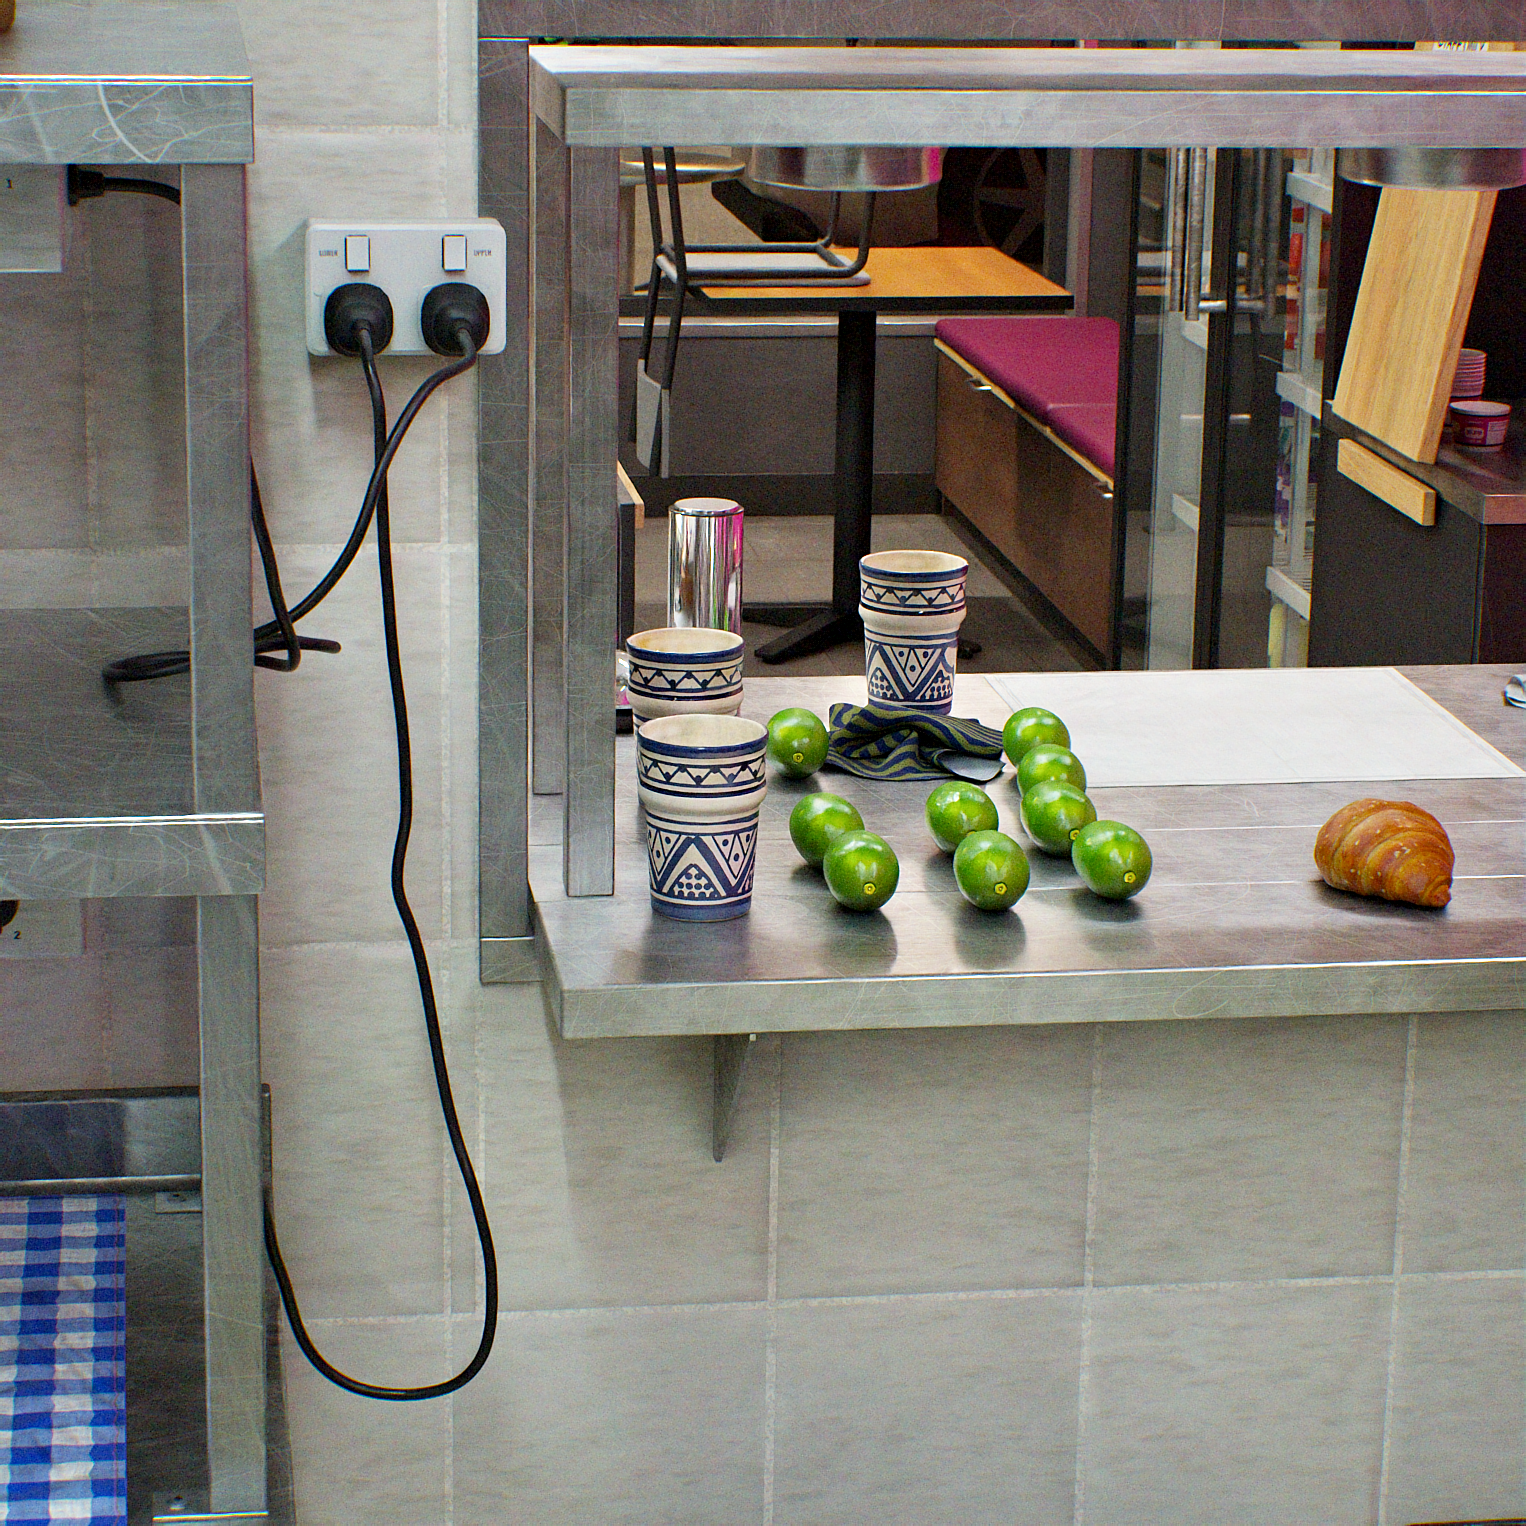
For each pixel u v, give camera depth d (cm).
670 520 278.4
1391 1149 254.2
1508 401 521.1
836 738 274.1
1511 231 526.5
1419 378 474.4
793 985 227.2
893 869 238.6
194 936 238.8
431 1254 246.4
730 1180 248.0
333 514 233.2
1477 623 461.9
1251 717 288.8
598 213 231.5
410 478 233.3
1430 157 246.0
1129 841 241.6
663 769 234.9
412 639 235.9
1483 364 496.5
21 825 185.1
